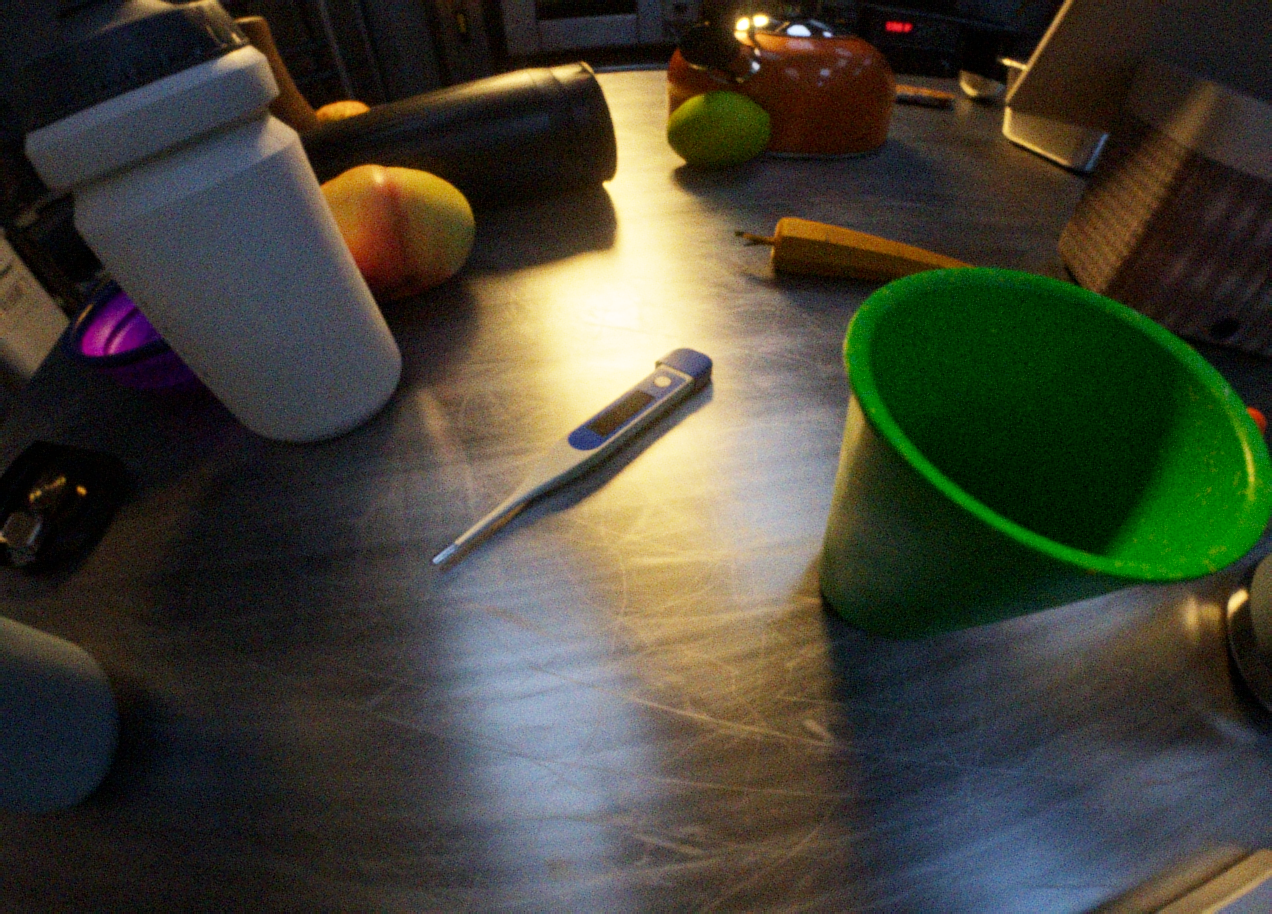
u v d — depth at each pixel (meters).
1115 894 0.092
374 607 0.168
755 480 0.196
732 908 0.107
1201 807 0.103
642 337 0.249
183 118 0.098
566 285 0.279
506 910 0.107
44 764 0.094
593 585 0.172
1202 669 0.134
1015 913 0.095
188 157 0.109
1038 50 0.209
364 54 1.913
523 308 0.267
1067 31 0.183
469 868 0.115
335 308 0.173
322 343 0.175
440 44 1.960
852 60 0.329
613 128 0.291
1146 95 0.176
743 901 0.108
